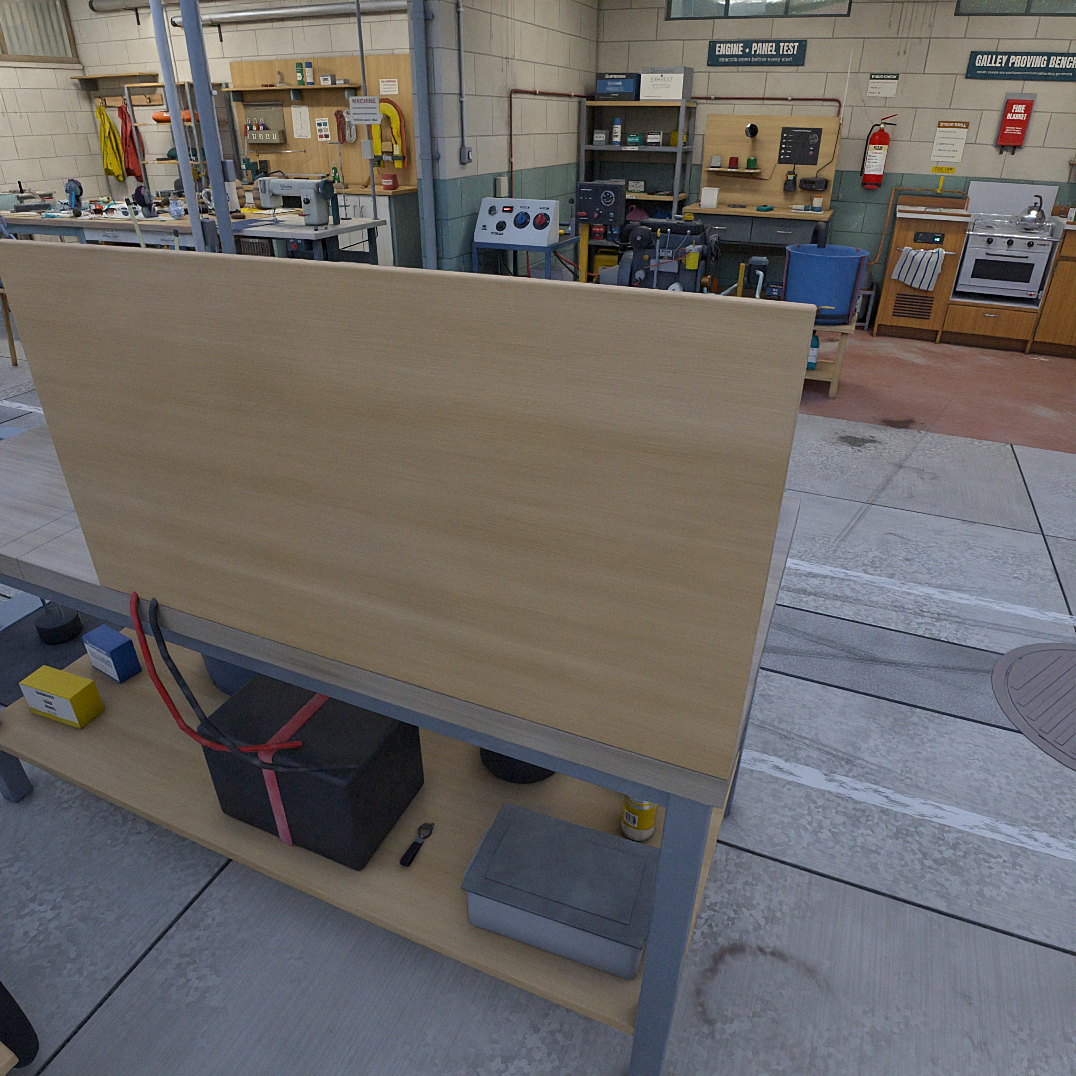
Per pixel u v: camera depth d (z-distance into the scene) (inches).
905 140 215.14
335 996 54.05
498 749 37.60
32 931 57.79
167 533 38.79
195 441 34.69
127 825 67.04
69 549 47.50
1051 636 92.77
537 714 33.89
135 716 67.33
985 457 142.70
